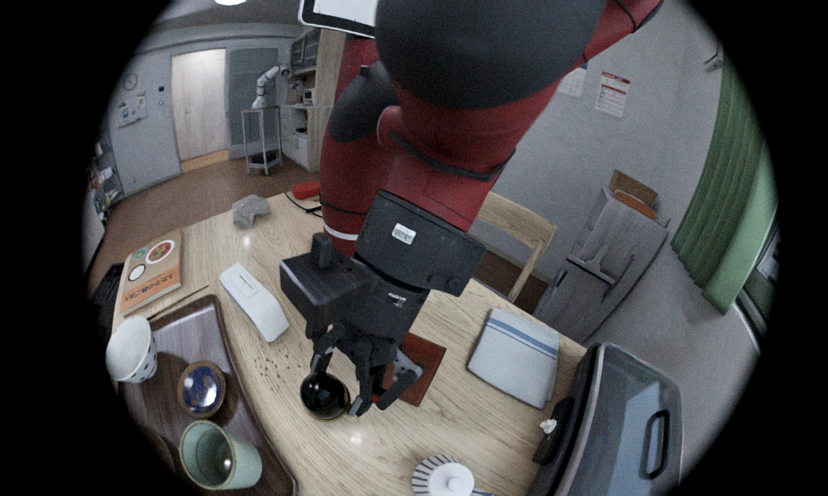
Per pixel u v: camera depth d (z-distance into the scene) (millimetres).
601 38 181
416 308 174
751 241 123
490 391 271
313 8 146
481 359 304
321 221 556
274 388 211
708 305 232
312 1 139
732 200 175
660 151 807
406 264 152
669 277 451
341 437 188
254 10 1402
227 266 353
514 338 344
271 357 246
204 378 167
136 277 208
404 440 201
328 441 179
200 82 2185
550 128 1218
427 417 231
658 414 128
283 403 200
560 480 117
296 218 547
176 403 118
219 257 364
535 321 396
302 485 122
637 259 649
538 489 123
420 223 148
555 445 165
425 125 97
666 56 532
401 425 217
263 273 369
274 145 3416
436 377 283
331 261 127
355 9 181
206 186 1957
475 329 365
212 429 101
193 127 2530
